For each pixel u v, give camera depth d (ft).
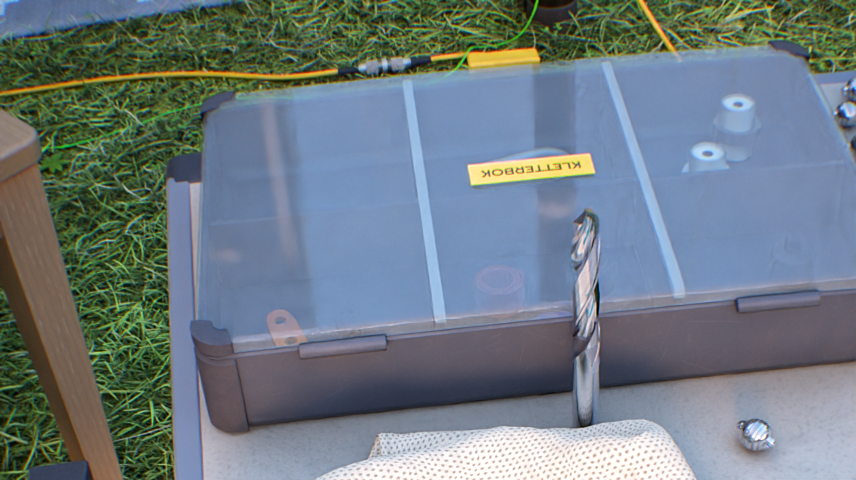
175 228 2.304
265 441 1.989
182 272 2.231
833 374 2.026
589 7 7.309
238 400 1.955
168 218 2.325
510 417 1.997
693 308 1.935
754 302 1.921
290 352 1.916
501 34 7.166
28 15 7.546
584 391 1.902
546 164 2.107
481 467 1.820
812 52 6.967
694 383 2.025
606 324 1.939
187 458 1.972
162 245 6.181
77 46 7.255
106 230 6.273
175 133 6.733
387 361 1.943
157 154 6.629
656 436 1.797
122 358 5.725
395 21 7.296
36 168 4.135
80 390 4.661
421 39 7.167
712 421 1.976
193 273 2.230
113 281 5.918
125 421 5.450
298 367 1.934
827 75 2.516
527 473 1.819
